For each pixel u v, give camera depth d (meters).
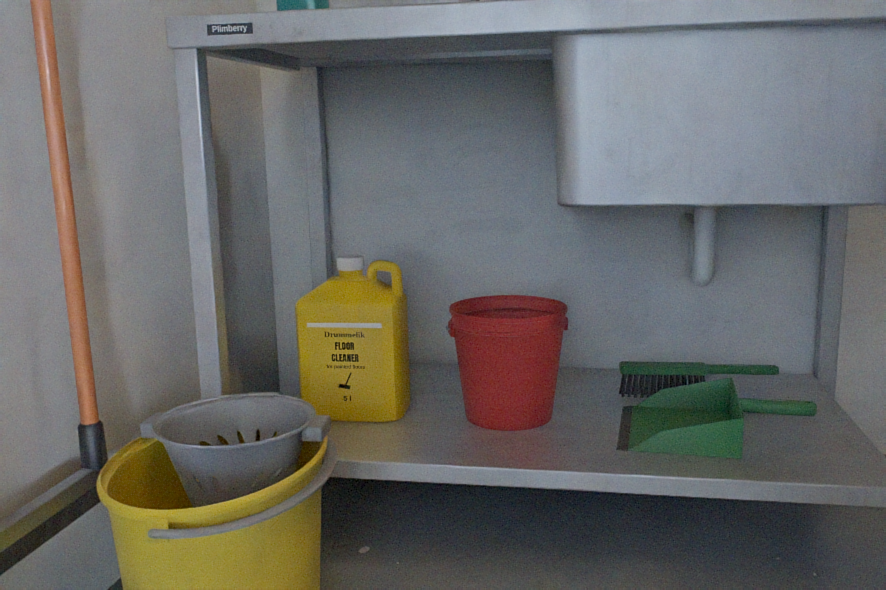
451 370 1.779
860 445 1.312
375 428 1.434
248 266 1.773
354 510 1.528
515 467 1.254
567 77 1.172
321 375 1.457
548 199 1.761
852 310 1.695
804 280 1.700
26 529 0.976
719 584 1.254
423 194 1.807
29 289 1.092
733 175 1.158
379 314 1.424
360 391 1.454
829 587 1.239
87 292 1.216
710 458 1.273
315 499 1.107
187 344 1.514
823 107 1.118
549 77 1.713
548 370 1.399
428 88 1.761
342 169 1.828
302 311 1.444
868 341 1.701
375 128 1.797
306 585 1.098
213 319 1.287
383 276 1.858
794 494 1.181
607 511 1.503
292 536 1.045
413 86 1.766
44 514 1.008
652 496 1.561
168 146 1.437
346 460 1.297
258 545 0.995
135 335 1.343
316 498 1.113
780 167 1.145
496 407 1.397
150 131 1.379
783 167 1.144
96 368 1.240
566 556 1.346
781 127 1.133
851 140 1.121
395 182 1.812
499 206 1.782
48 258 1.128
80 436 1.103
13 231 1.060
